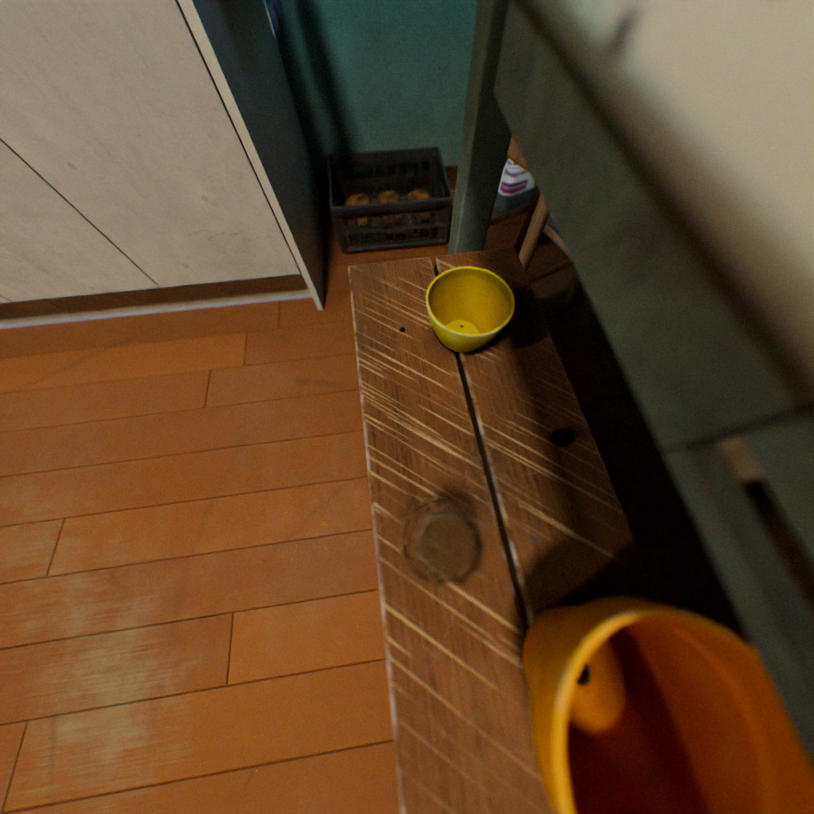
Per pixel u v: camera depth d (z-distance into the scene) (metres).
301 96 0.897
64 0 0.379
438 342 0.386
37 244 0.650
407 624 0.267
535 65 0.223
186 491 0.736
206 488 0.739
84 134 0.497
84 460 0.766
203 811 0.522
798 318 0.050
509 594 0.276
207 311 0.957
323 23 0.776
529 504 0.307
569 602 0.273
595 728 0.231
